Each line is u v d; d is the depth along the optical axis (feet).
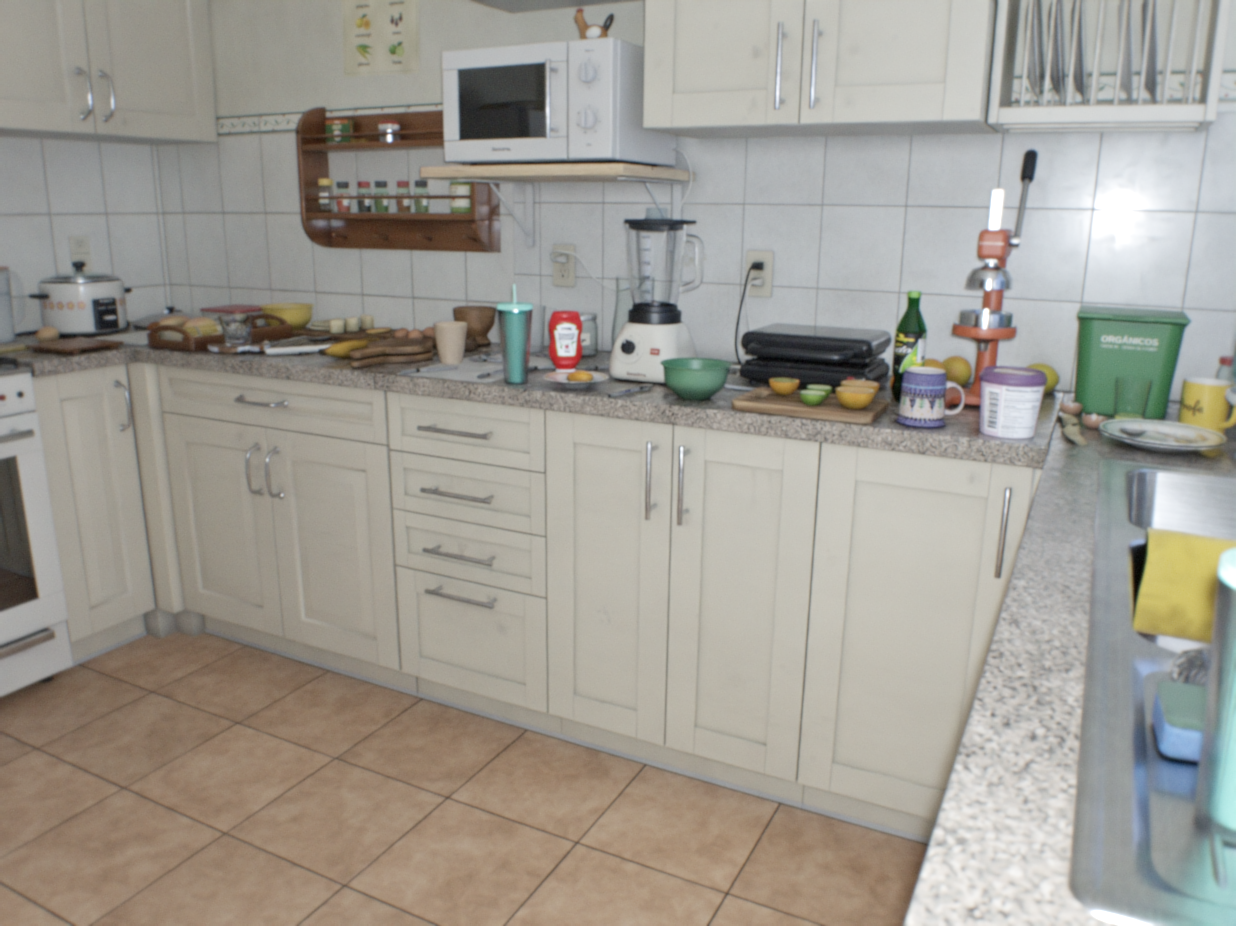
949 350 7.304
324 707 8.224
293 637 8.720
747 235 7.835
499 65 7.150
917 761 6.201
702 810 6.864
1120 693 2.507
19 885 5.928
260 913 5.763
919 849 6.438
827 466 6.009
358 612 8.254
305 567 8.453
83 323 9.288
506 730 7.907
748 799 6.999
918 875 6.177
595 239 8.479
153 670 8.822
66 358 8.096
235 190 10.385
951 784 2.115
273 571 8.642
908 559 5.928
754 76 6.506
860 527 6.026
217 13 9.962
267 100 9.907
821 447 6.002
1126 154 6.459
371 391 7.611
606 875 6.169
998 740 2.295
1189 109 5.568
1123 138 6.445
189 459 8.874
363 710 8.187
